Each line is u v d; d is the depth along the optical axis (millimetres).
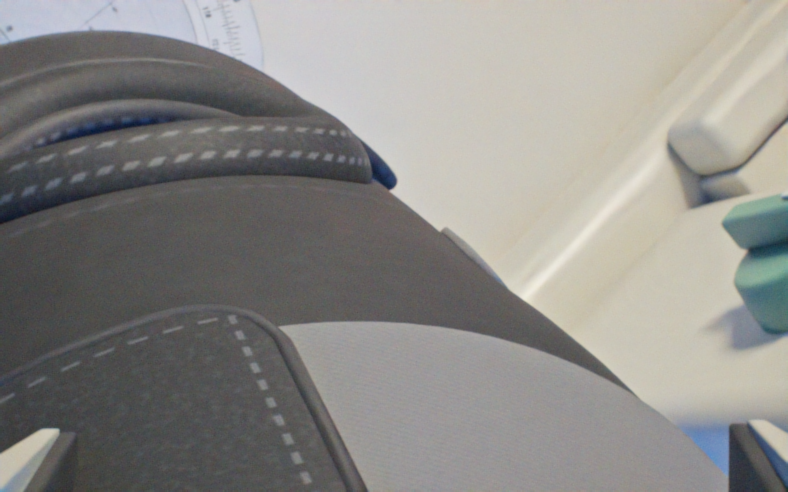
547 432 252
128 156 323
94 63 386
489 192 749
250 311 263
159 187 320
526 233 729
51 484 224
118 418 247
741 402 563
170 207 309
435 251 309
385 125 736
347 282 282
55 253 301
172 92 381
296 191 322
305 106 368
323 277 283
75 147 325
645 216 711
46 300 287
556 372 271
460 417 249
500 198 750
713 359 593
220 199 312
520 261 705
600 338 669
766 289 570
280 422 240
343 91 732
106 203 316
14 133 370
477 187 747
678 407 589
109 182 321
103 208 314
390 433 244
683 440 280
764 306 573
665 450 267
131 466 238
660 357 622
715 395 575
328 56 731
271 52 724
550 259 699
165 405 247
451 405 252
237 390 247
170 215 305
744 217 586
